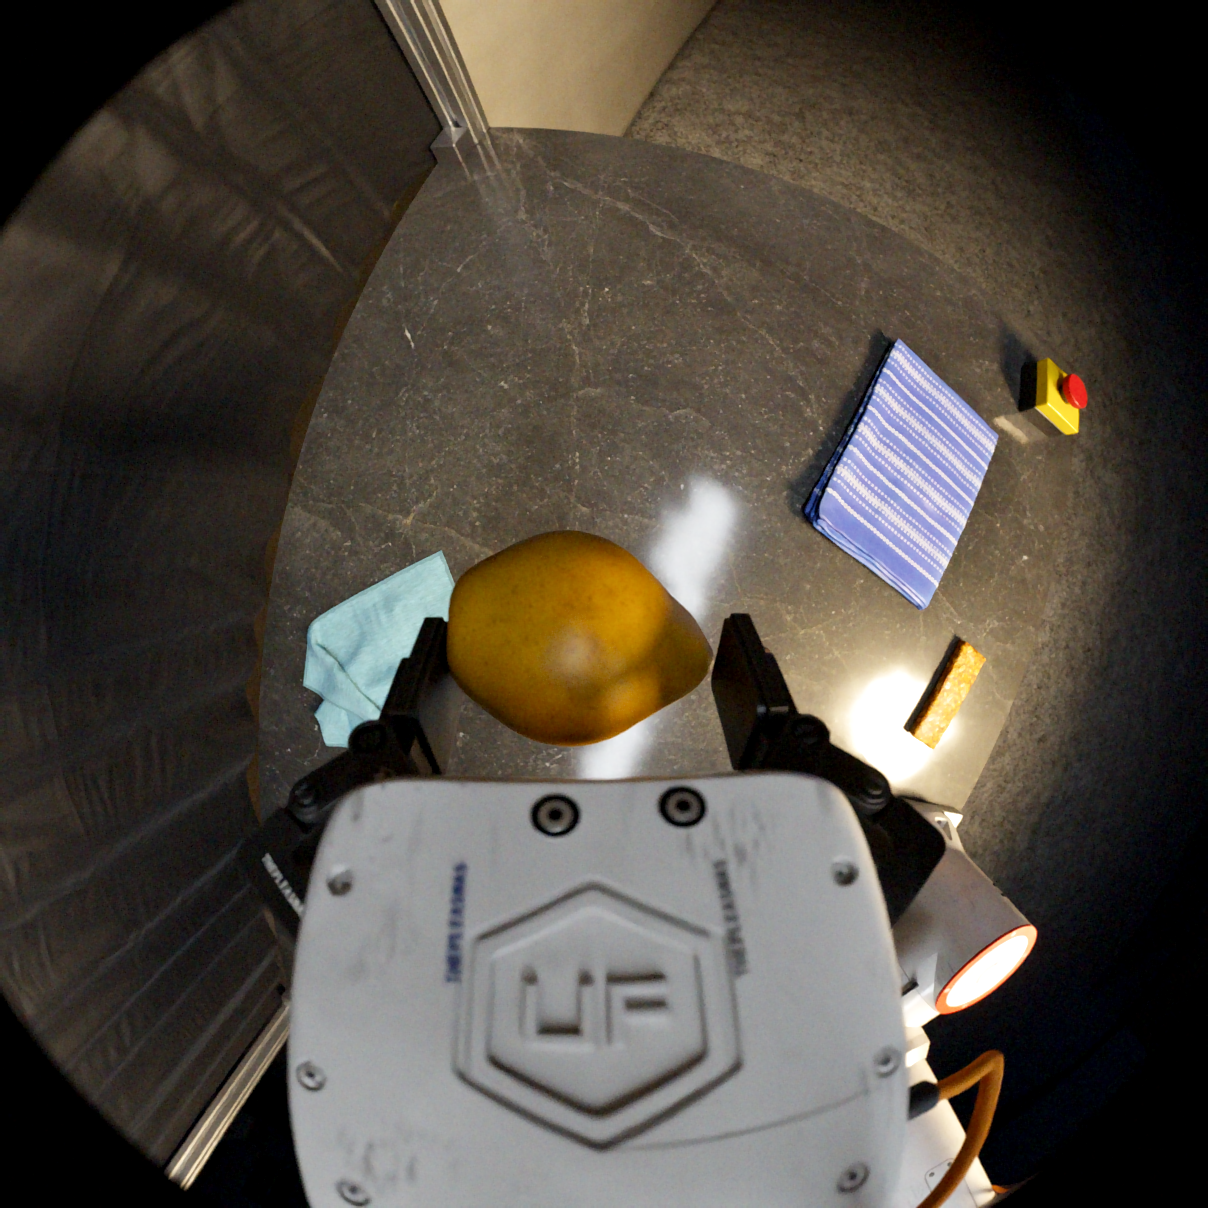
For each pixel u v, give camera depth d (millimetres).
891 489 373
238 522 361
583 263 369
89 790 204
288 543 430
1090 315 834
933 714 397
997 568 383
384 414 404
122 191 77
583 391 390
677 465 395
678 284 367
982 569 385
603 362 385
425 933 52
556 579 114
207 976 352
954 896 278
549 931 55
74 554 177
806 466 387
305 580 434
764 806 71
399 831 66
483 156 348
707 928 55
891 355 344
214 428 296
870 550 373
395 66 185
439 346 390
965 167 791
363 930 51
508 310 381
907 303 347
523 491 407
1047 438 351
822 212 337
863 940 50
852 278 350
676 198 349
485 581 119
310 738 463
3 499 95
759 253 355
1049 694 1097
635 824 69
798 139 877
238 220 191
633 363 383
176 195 122
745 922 54
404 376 397
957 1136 96
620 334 380
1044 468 358
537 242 367
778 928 53
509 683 113
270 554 504
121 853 239
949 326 346
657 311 374
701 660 141
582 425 395
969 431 354
